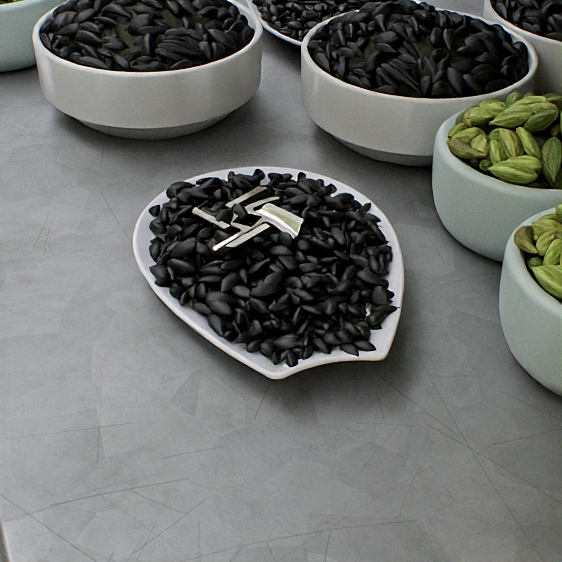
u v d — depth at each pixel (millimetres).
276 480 321
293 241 390
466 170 401
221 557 296
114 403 349
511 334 354
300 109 538
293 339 350
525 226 358
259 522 307
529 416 347
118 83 468
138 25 482
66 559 295
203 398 352
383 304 371
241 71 493
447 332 384
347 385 359
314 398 353
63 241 431
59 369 363
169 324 385
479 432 340
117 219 446
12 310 391
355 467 326
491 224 402
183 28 492
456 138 412
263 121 526
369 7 504
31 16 548
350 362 369
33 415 343
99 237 434
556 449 335
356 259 392
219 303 366
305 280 377
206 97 483
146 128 483
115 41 479
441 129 430
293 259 383
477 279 413
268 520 308
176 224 416
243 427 341
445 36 471
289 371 340
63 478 320
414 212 455
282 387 357
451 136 421
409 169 487
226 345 351
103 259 420
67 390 354
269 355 349
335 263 387
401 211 455
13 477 320
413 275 415
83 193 463
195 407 348
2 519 307
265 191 417
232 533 303
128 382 358
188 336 380
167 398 352
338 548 299
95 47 485
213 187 435
